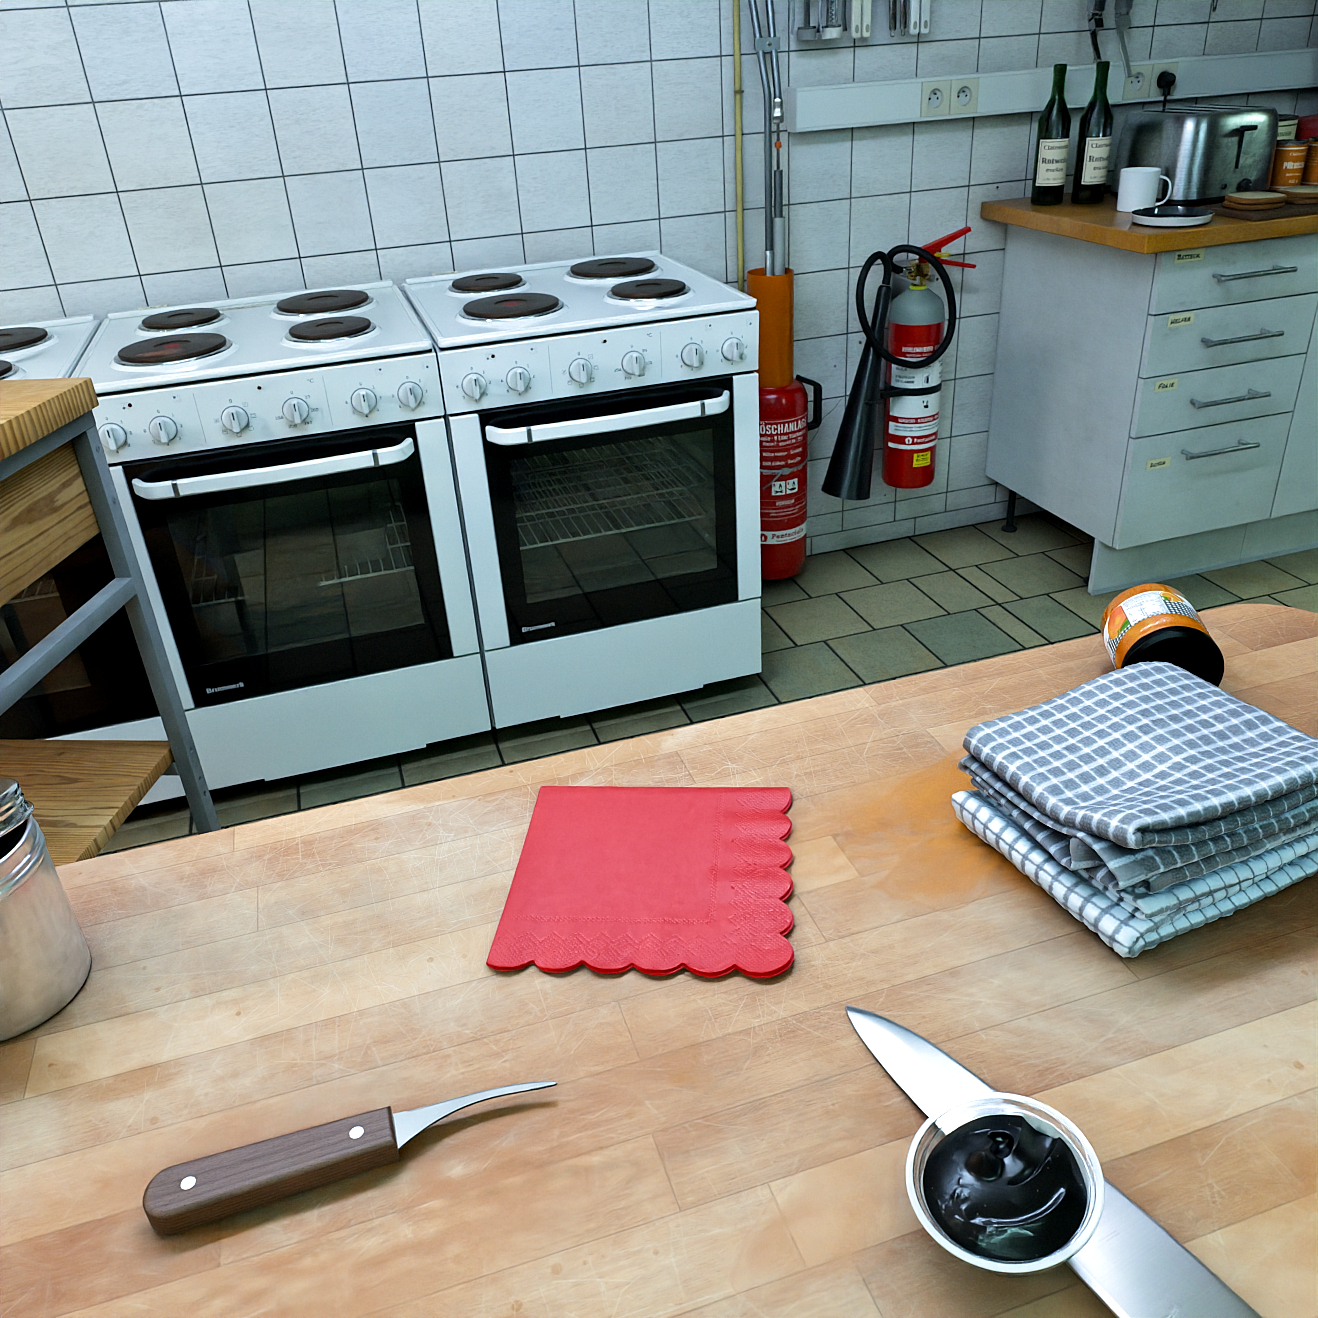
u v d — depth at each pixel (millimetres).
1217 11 2736
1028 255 2763
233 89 2192
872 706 807
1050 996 561
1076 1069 522
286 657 2099
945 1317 426
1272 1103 499
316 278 2393
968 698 809
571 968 593
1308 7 2805
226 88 2188
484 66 2307
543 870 664
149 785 1480
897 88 2534
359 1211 479
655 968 587
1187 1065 520
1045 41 2641
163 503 1905
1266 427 2632
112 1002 594
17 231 2189
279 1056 556
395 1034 564
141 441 1853
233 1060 555
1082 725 656
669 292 2097
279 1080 543
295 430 1922
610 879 654
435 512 2057
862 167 2645
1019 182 2783
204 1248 468
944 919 613
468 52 2287
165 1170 483
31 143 2132
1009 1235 420
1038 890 629
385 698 2203
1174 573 2844
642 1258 453
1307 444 2696
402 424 1974
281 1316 441
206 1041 567
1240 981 562
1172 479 2617
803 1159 489
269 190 2290
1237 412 2585
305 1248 465
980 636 2641
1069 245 2609
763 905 625
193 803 1571
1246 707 654
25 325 2215
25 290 2239
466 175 2391
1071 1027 543
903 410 2825
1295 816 592
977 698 808
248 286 2360
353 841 704
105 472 1342
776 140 2461
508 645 2229
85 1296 452
